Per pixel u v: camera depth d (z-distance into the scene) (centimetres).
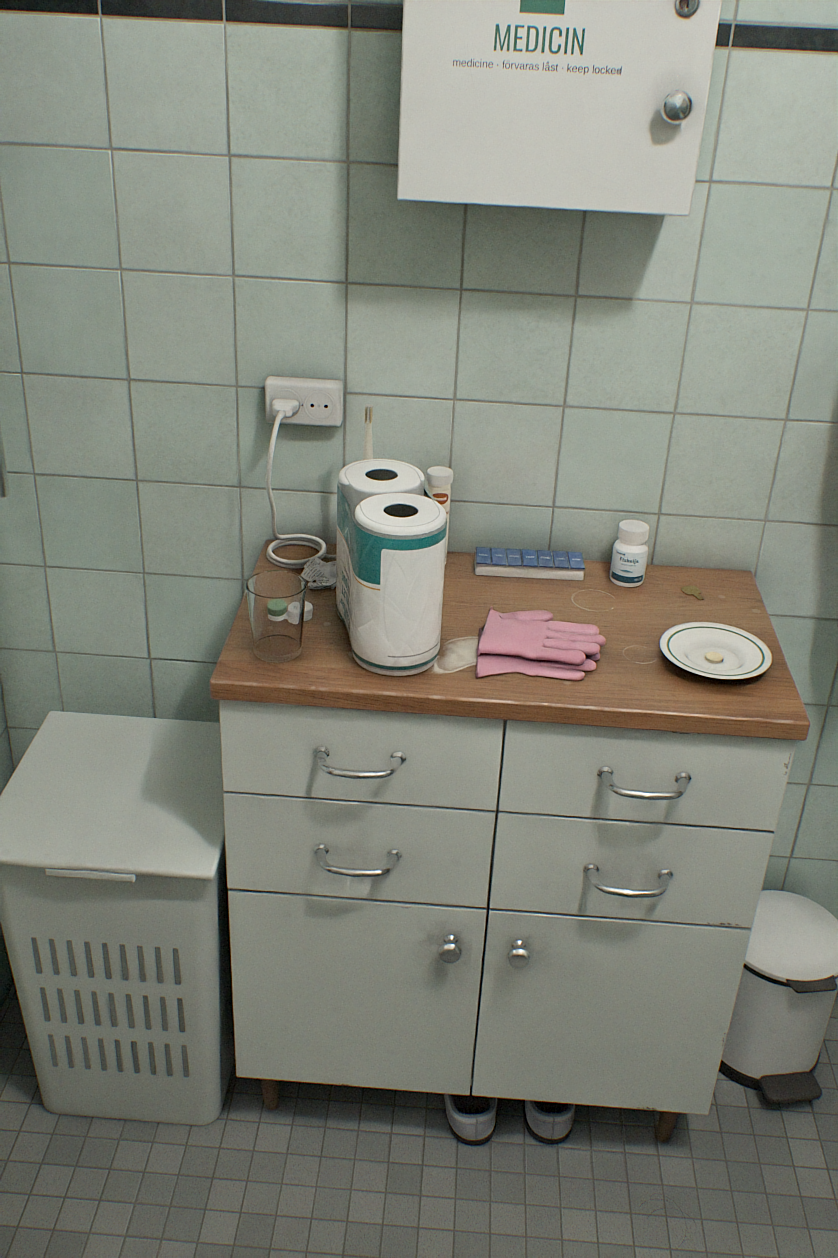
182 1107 188.4
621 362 165.7
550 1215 180.0
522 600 168.3
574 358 165.9
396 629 146.0
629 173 139.3
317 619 161.4
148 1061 183.3
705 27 131.5
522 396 169.0
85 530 183.6
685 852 156.9
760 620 166.2
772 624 165.7
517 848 158.4
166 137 155.3
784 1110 198.0
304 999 174.4
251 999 175.0
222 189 158.0
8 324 168.6
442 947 164.1
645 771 151.1
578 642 154.5
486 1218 179.2
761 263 158.2
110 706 199.1
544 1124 188.6
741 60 146.7
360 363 168.2
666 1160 189.0
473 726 149.5
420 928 166.3
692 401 167.8
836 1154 191.2
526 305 162.8
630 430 170.4
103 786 174.9
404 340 166.2
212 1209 178.6
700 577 176.7
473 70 135.1
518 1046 176.2
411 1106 195.7
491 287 161.9
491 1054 177.4
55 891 166.1
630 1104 180.7
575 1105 197.2
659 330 163.3
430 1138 190.6
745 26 144.9
